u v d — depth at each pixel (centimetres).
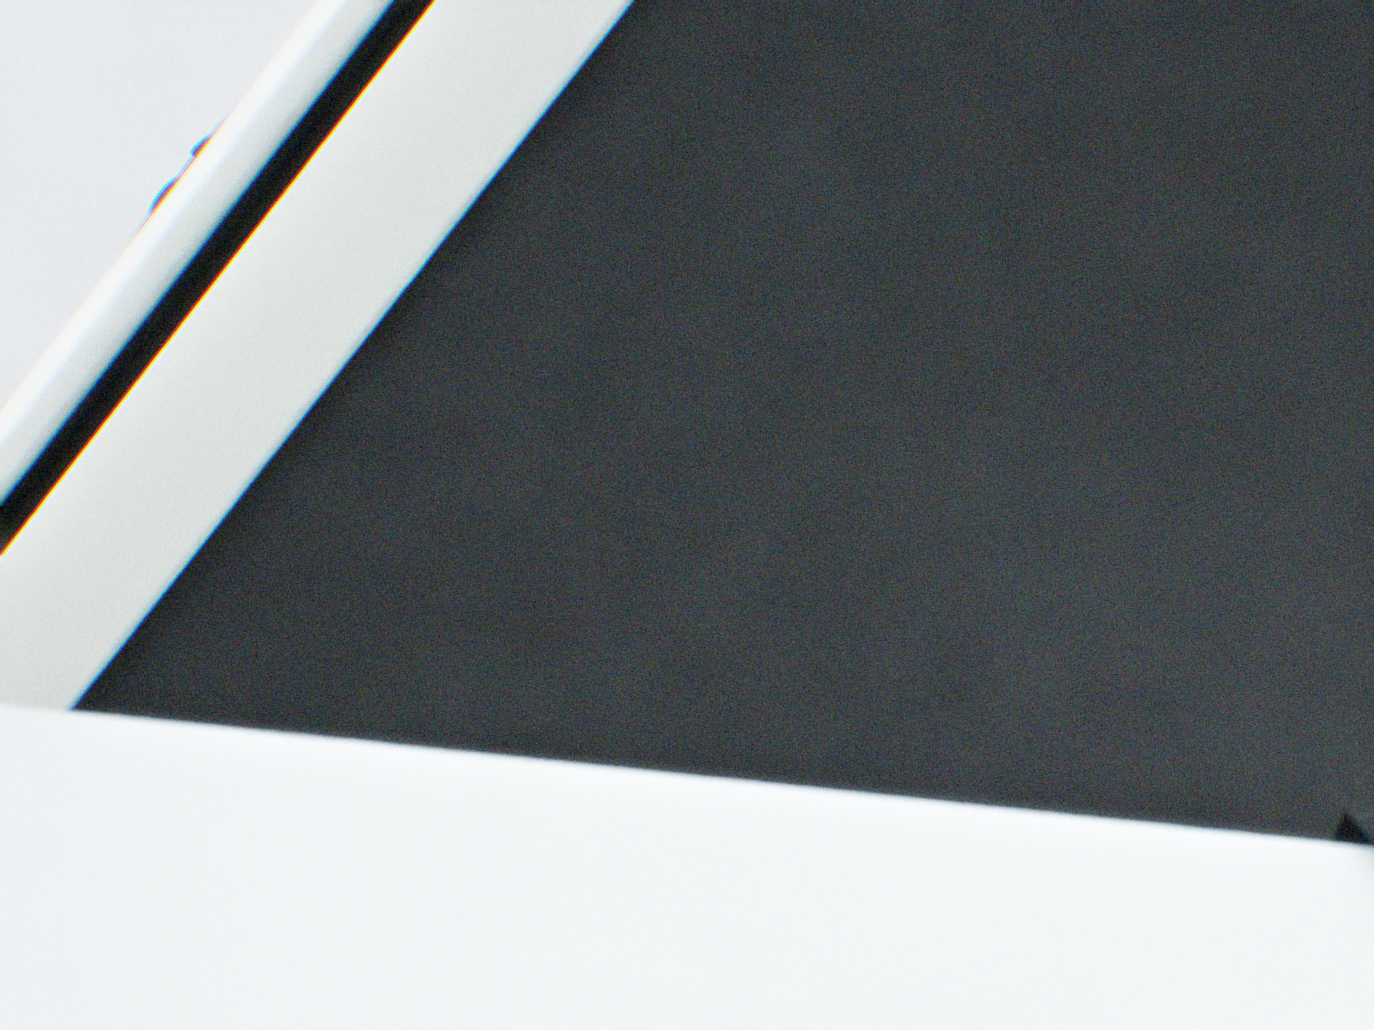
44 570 22.4
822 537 21.8
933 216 21.5
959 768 21.7
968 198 21.5
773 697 21.9
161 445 22.3
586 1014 5.8
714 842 7.0
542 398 21.9
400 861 6.6
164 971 5.7
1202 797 21.5
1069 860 7.2
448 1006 5.7
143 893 6.1
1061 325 21.5
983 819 7.5
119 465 22.3
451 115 21.8
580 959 6.1
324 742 7.4
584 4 21.7
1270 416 21.3
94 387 22.4
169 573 22.3
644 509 21.9
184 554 22.3
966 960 6.4
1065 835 7.5
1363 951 6.8
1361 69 21.1
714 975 6.1
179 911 6.0
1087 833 7.5
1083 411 21.5
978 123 21.4
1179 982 6.4
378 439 22.1
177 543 22.3
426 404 22.0
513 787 7.2
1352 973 6.7
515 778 7.3
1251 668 21.4
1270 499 21.4
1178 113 21.3
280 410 22.1
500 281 21.9
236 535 22.3
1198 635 21.5
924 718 21.8
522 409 22.0
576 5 21.7
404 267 21.9
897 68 21.5
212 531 22.3
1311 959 6.7
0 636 22.5
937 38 21.4
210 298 22.1
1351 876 7.4
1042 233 21.4
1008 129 21.4
